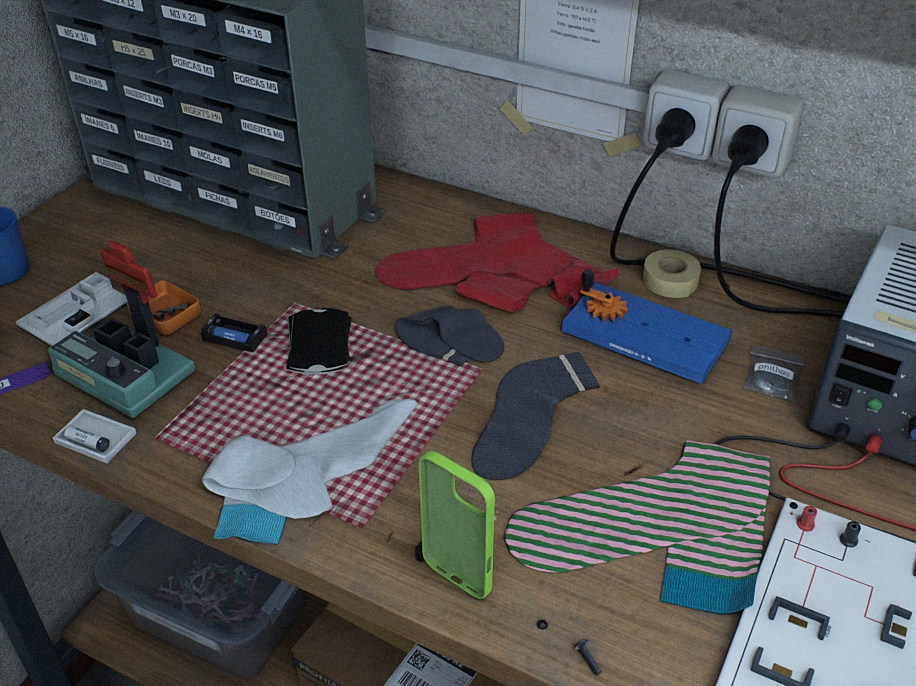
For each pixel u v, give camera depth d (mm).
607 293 1246
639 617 923
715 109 1164
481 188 1454
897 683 856
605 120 1288
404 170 1503
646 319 1209
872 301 1024
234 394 1143
